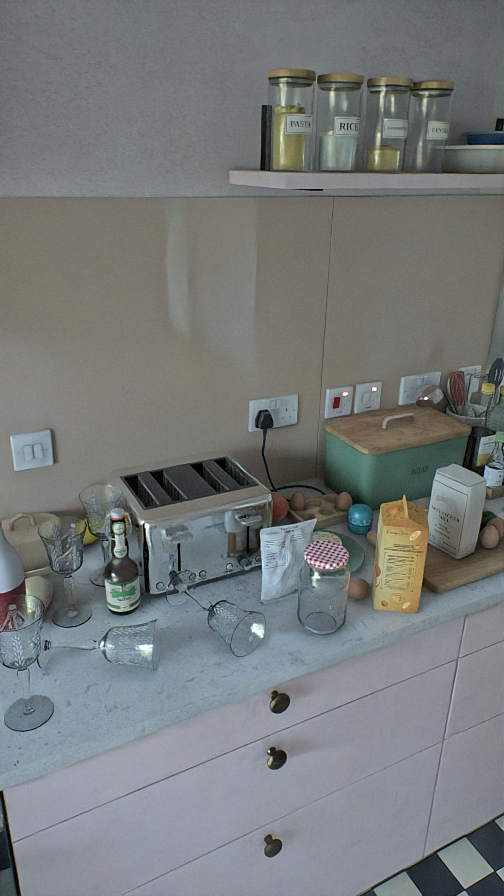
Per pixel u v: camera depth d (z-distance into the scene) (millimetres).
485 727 1638
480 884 1739
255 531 1399
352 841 1543
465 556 1495
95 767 1081
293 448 1813
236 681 1148
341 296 1699
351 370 1806
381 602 1331
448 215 1762
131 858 1204
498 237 1873
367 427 1766
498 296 1960
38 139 1252
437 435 1724
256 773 1283
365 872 1624
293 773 1339
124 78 1282
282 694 1193
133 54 1274
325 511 1679
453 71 1613
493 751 1703
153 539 1287
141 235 1403
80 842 1128
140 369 1515
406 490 1748
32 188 1278
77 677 1150
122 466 1587
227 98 1386
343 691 1316
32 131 1243
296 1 1379
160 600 1354
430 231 1754
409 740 1497
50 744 1020
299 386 1744
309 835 1450
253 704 1205
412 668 1398
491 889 1729
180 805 1214
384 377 1871
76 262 1361
